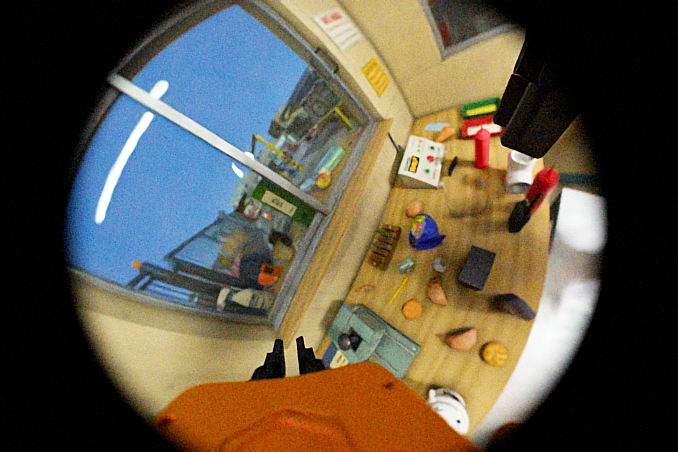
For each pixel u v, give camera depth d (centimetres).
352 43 38.3
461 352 23.5
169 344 20.7
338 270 57.2
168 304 26.5
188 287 112.0
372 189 61.3
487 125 38.1
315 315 54.0
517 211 20.8
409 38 35.0
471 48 26.1
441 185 49.7
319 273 46.0
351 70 42.0
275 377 5.7
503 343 17.2
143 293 21.9
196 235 211.2
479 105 42.2
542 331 13.9
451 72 39.9
